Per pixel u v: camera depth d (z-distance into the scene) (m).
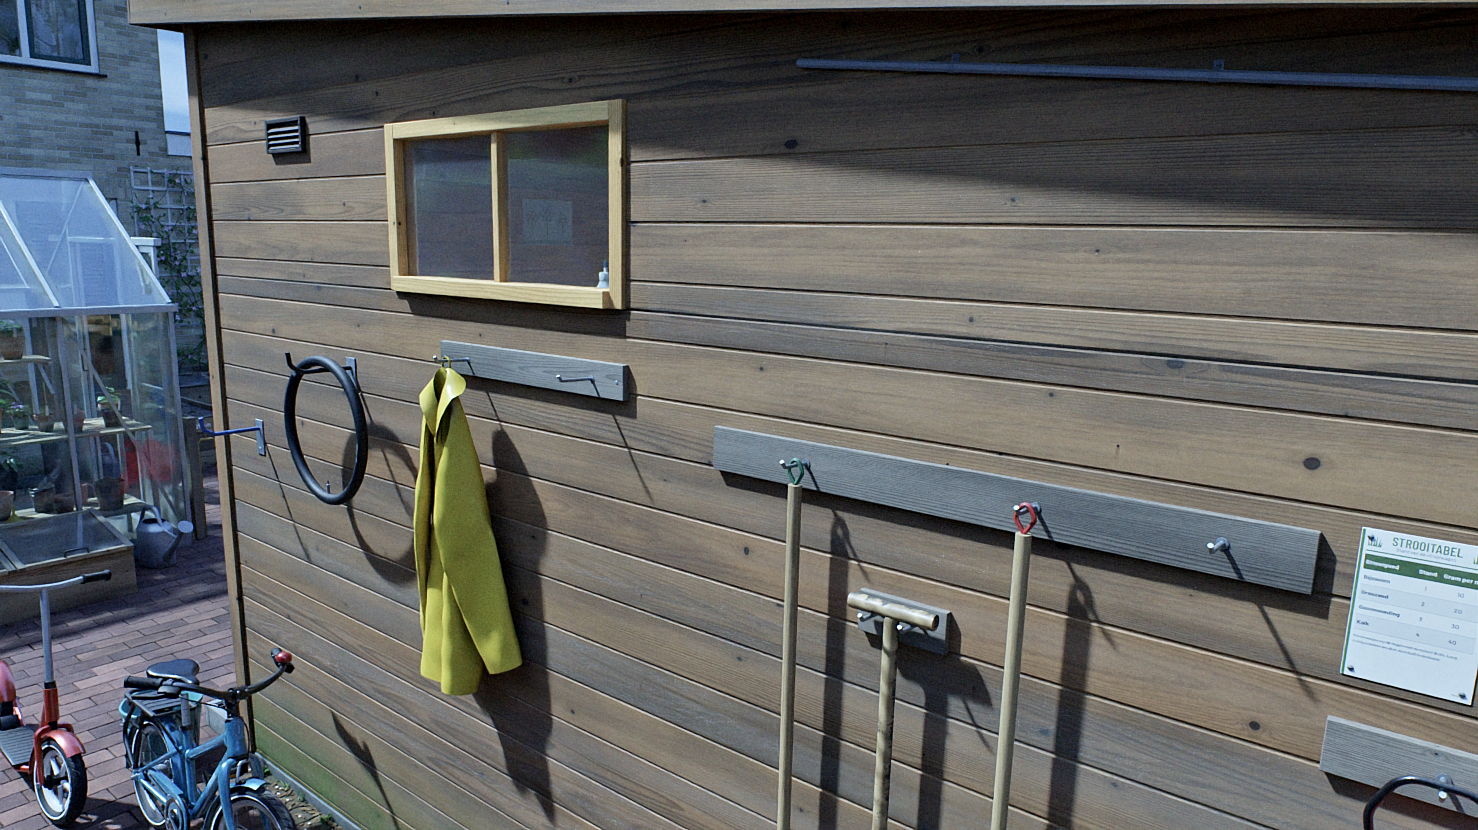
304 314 2.957
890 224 1.653
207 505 7.071
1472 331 1.170
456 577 2.401
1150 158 1.374
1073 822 1.588
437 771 2.832
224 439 3.414
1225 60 1.297
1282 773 1.374
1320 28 1.224
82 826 3.227
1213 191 1.329
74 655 4.528
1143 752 1.498
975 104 1.527
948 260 1.593
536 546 2.387
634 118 1.988
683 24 1.874
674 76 1.906
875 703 1.807
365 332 2.750
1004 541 1.598
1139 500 1.440
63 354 5.452
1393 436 1.235
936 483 1.645
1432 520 1.220
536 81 2.159
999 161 1.515
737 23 1.796
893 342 1.679
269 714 3.525
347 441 2.897
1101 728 1.536
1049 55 1.444
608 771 2.331
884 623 1.698
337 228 2.770
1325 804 1.344
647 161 1.984
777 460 1.855
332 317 2.854
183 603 5.200
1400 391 1.224
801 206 1.760
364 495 2.877
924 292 1.628
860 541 1.779
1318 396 1.283
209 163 3.227
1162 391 1.408
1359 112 1.210
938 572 1.685
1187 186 1.349
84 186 6.503
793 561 1.809
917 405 1.666
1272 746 1.378
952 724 1.708
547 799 2.508
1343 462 1.275
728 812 2.092
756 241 1.835
